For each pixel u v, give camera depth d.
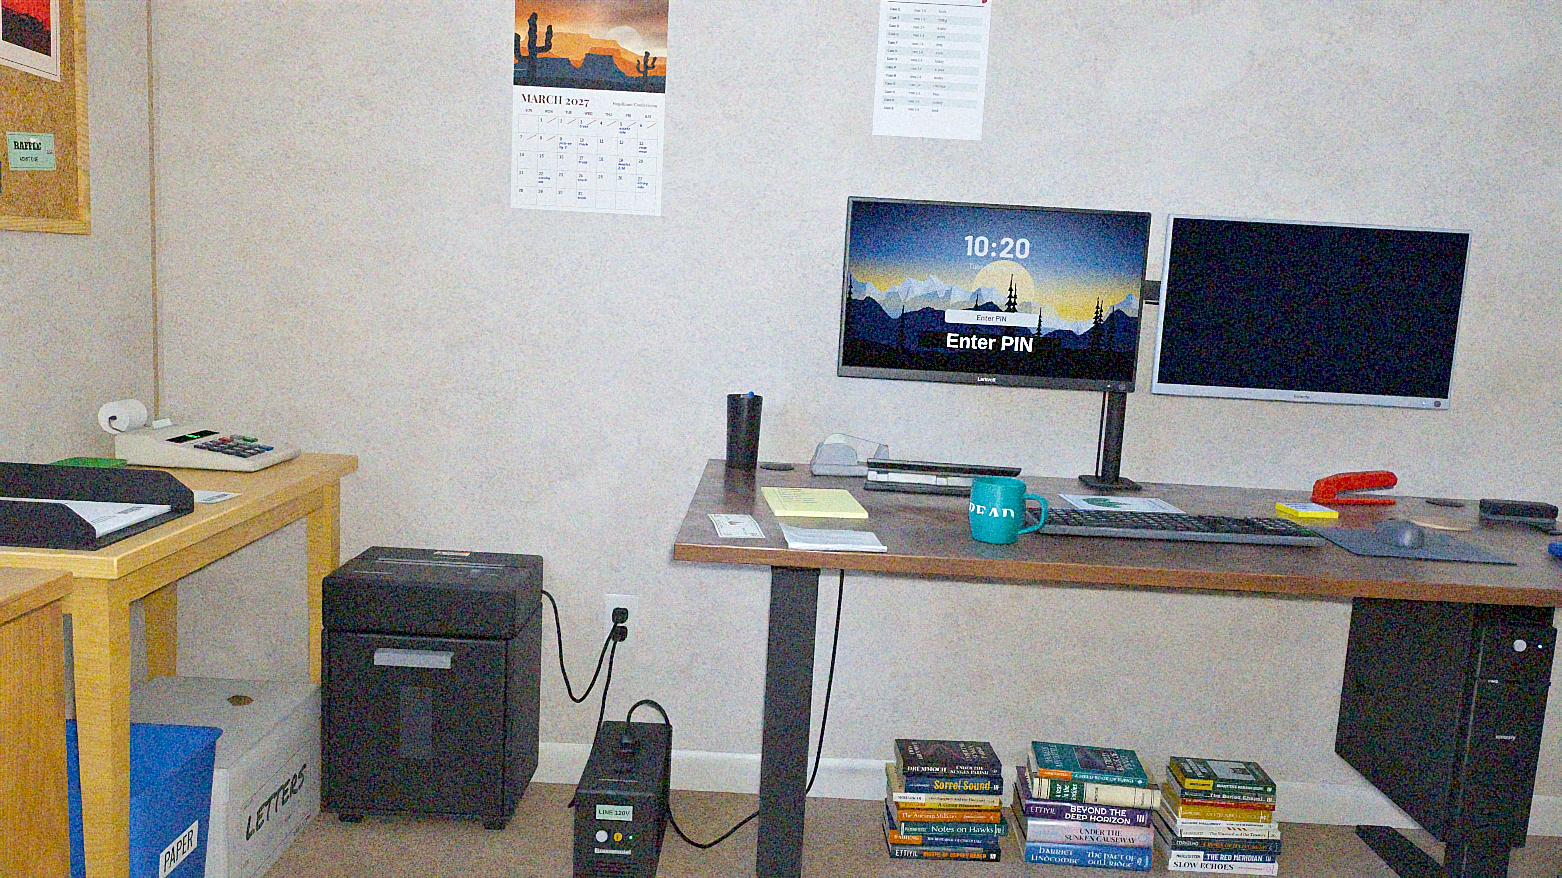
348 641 2.149
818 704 2.455
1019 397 2.364
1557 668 2.436
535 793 2.415
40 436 1.979
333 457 2.245
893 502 1.990
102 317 2.141
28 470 1.717
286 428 2.381
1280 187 2.304
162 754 1.827
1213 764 2.290
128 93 2.186
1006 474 2.100
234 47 2.278
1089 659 2.438
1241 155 2.296
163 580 1.651
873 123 2.290
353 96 2.290
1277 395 2.115
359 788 2.188
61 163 1.977
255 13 2.269
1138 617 2.425
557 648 2.441
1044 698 2.451
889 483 2.111
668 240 2.325
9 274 1.878
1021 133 2.293
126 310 2.219
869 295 2.093
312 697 2.200
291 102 2.292
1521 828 1.835
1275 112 2.285
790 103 2.287
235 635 2.441
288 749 2.115
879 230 2.078
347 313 2.348
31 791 1.206
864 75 2.279
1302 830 2.436
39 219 1.915
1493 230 2.313
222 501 1.806
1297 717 2.453
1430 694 1.912
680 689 2.452
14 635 1.165
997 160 2.300
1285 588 1.615
